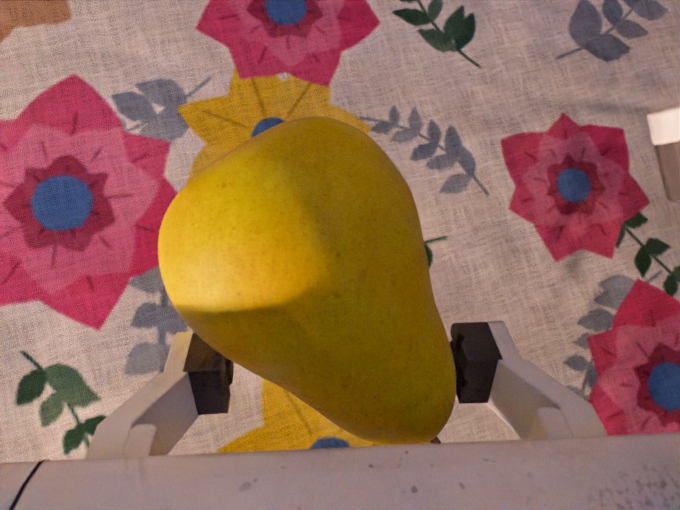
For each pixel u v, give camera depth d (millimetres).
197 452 241
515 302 272
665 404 275
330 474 102
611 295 279
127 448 116
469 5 294
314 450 108
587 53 299
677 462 104
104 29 264
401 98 280
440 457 105
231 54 271
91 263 247
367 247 109
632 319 279
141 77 263
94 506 97
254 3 277
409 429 133
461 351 145
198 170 260
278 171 107
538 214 281
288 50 275
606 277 281
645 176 293
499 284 272
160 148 259
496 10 295
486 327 149
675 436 110
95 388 239
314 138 113
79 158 253
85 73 259
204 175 115
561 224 282
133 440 117
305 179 106
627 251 284
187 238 110
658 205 291
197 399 142
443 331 139
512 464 103
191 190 114
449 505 97
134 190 254
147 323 246
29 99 254
